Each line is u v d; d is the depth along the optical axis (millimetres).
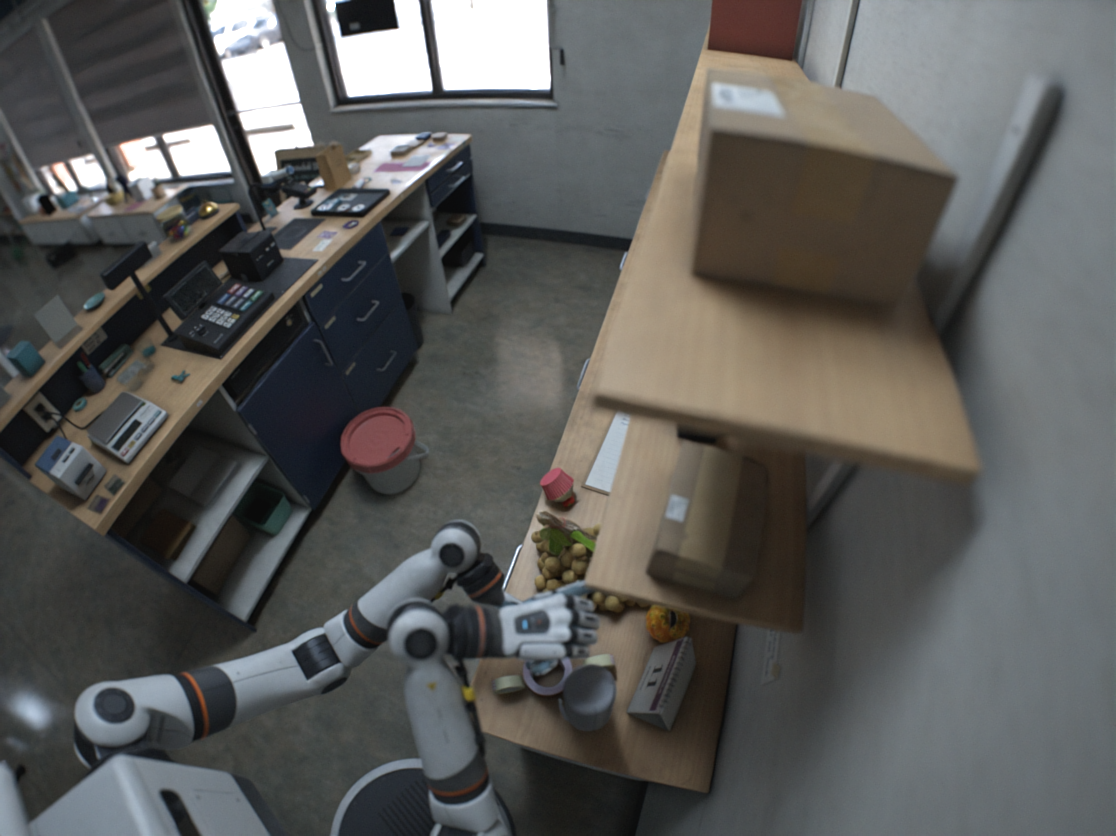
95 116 3574
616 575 547
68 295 3708
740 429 285
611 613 882
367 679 1598
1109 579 142
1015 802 147
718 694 768
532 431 2324
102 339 1377
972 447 256
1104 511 154
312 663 649
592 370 1301
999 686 193
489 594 670
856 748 319
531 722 758
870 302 349
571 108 2682
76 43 2934
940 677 250
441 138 2528
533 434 2312
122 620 1695
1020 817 140
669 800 922
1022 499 218
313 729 1469
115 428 1150
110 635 1643
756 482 538
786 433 275
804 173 292
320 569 1889
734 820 517
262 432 1599
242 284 1576
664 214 448
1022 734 163
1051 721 148
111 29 2801
